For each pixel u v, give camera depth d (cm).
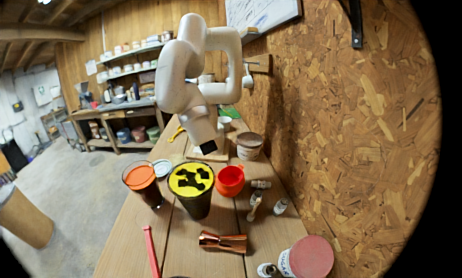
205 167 25.2
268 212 25.5
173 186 20.7
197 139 24.1
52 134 210.6
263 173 39.2
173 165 46.9
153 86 181.2
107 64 160.5
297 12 17.2
